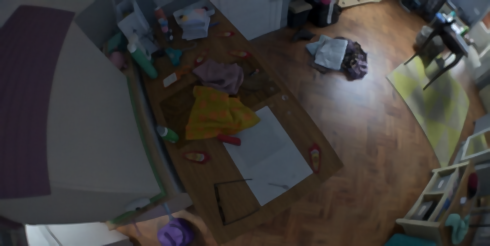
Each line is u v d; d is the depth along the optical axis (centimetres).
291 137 62.5
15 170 6.4
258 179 57.9
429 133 136.8
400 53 173.0
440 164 124.8
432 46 143.0
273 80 70.0
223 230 52.3
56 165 15.7
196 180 57.8
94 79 38.1
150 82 71.2
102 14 65.2
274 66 160.6
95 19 64.0
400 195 119.5
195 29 71.4
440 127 138.7
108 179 29.1
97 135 31.9
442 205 77.3
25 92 11.0
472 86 166.0
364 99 149.6
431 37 111.8
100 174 27.2
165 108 66.7
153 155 56.4
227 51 75.4
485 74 132.3
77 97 27.8
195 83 70.1
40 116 13.8
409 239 82.9
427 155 129.8
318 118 143.7
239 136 62.7
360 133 139.0
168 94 68.8
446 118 142.5
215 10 86.7
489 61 120.2
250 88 68.8
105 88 43.7
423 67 167.1
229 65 72.2
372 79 157.3
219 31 80.1
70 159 19.9
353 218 116.5
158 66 74.0
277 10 150.4
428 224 73.3
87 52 36.4
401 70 162.5
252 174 58.5
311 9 166.4
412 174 124.8
